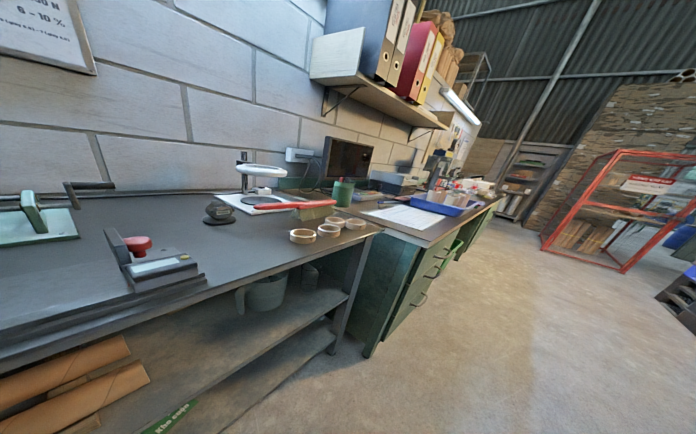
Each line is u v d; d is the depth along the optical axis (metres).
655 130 2.814
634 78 3.283
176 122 0.633
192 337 0.511
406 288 0.765
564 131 3.850
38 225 0.343
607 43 3.339
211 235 0.450
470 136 2.810
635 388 1.001
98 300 0.232
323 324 0.906
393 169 1.716
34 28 0.412
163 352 0.467
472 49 4.314
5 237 0.327
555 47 3.656
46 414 0.306
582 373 1.038
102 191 0.588
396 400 0.798
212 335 0.524
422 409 0.782
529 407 0.846
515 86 4.087
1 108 0.431
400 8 0.696
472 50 4.314
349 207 0.853
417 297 1.038
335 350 0.922
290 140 0.932
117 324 0.256
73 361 0.376
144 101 0.568
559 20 3.547
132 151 0.594
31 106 0.453
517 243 2.947
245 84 0.715
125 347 0.419
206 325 0.548
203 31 0.587
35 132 0.471
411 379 0.884
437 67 2.036
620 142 3.004
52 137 0.490
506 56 4.049
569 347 1.193
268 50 0.719
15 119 0.447
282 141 0.907
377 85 0.844
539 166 3.798
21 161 0.475
